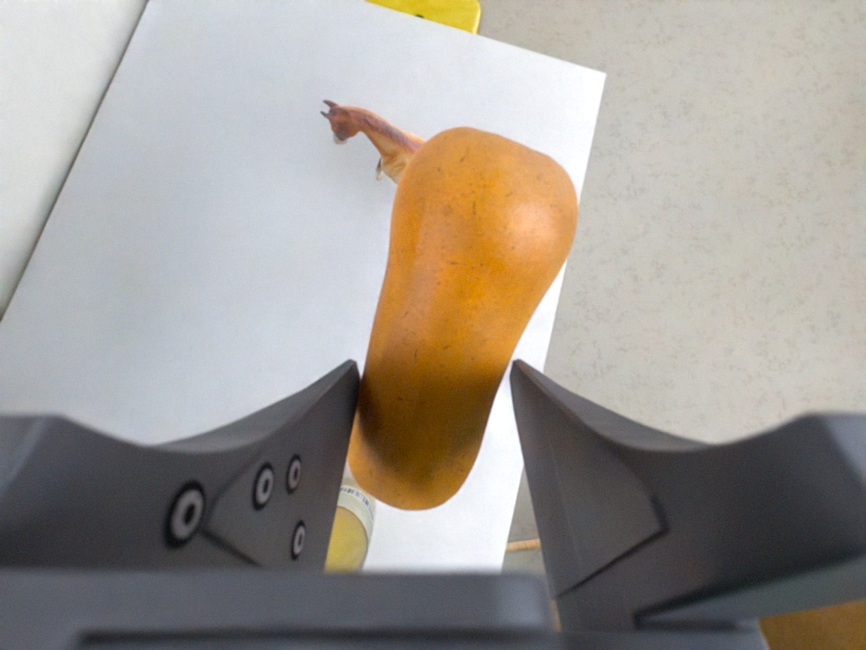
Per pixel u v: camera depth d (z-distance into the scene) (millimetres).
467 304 119
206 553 58
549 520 109
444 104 546
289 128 523
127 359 464
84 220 485
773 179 1425
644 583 64
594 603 84
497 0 1453
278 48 540
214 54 531
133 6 553
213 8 542
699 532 51
